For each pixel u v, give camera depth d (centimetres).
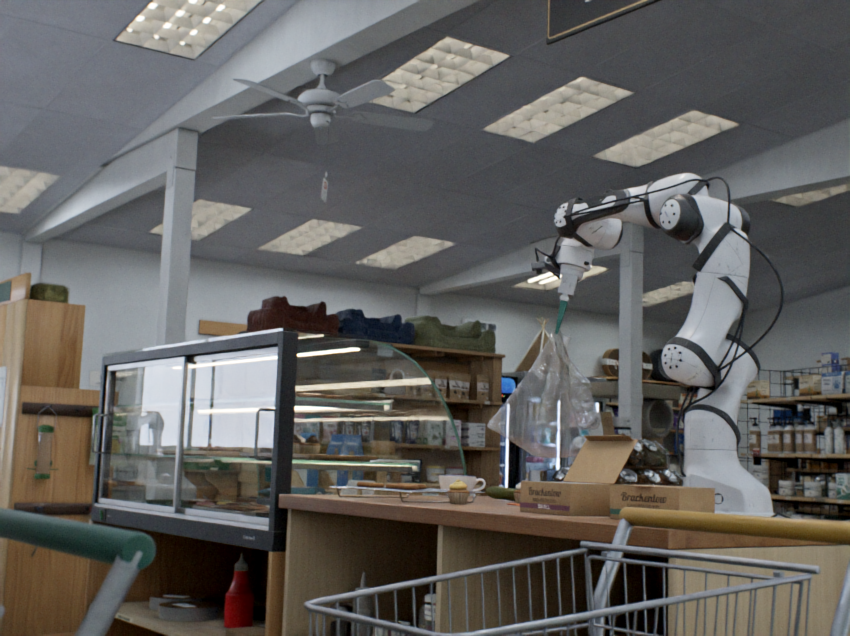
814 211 1193.8
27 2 706.2
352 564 327.0
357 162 997.6
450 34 773.2
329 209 1116.3
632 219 277.1
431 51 824.6
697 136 976.5
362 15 655.6
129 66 798.0
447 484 333.9
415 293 1422.2
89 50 772.4
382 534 333.8
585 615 124.0
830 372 628.9
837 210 1194.1
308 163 993.5
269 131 921.5
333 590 322.6
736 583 215.2
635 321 1130.9
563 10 420.9
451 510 256.7
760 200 1038.3
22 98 840.7
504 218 1169.7
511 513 245.4
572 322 1572.9
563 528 227.3
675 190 265.4
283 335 327.1
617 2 398.3
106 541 92.5
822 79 872.0
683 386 1671.8
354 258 1287.1
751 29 785.8
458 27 763.2
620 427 964.8
